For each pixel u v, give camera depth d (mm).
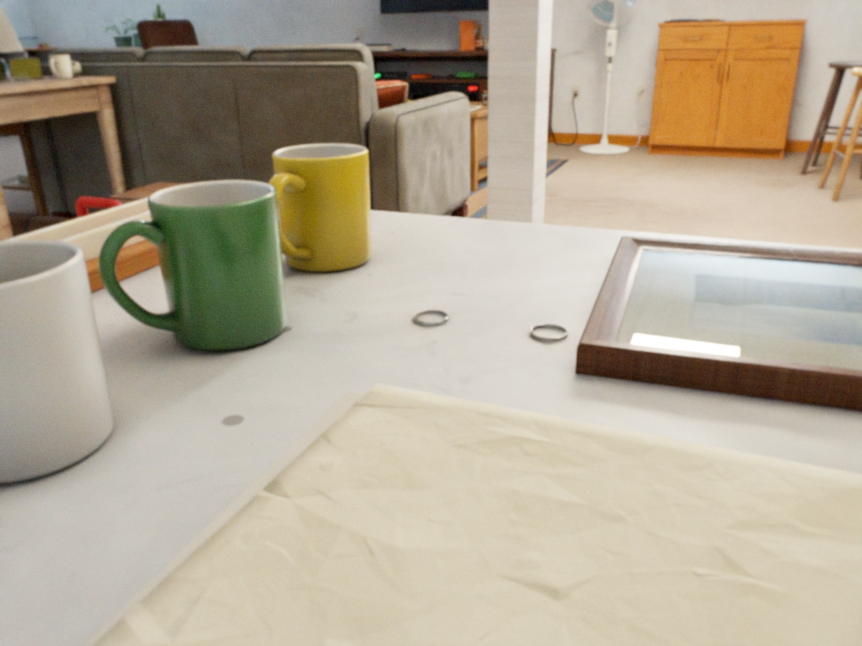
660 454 291
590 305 523
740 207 3793
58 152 3593
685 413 377
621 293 499
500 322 498
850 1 4850
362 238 610
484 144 4358
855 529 246
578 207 3879
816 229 3371
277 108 3005
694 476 277
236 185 492
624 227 3485
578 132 5858
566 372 425
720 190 4175
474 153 4200
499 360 442
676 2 5254
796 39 4693
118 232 426
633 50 5480
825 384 376
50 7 7500
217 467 341
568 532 248
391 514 260
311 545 245
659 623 210
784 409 379
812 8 4947
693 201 3942
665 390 401
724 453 291
